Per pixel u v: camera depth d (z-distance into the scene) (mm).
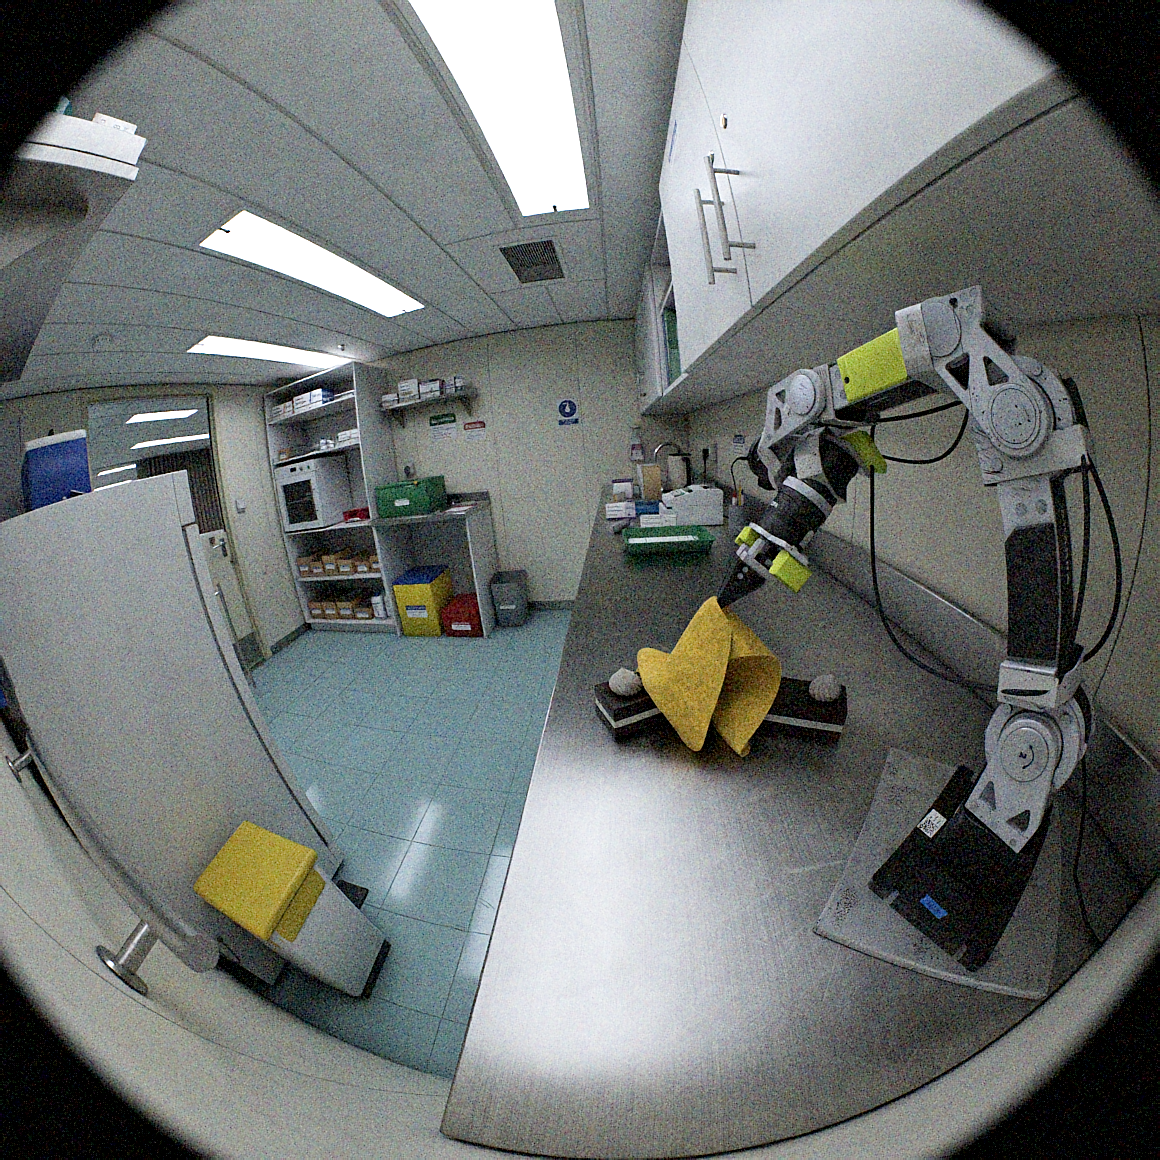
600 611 735
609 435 2579
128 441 1990
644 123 543
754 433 1278
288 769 856
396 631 2774
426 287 1474
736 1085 75
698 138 370
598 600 786
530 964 179
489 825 1204
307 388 2448
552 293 1788
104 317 518
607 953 185
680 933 193
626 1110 71
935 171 77
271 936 387
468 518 2385
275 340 1544
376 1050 386
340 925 576
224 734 663
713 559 976
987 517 336
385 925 782
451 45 249
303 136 371
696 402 1707
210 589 685
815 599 689
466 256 1245
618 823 300
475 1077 93
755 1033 108
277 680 2117
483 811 1267
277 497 2493
